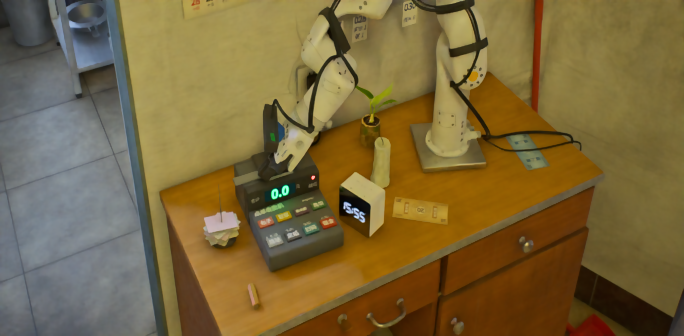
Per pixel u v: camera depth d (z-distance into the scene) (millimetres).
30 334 2742
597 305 2804
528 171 2049
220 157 2050
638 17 2276
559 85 2555
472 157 2069
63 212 3227
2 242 3093
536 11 2378
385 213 1926
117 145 3572
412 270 1814
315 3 1975
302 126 1655
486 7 2294
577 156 2096
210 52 1885
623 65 2368
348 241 1852
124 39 1750
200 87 1917
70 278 2945
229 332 1645
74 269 2980
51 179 3389
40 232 3136
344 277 1764
